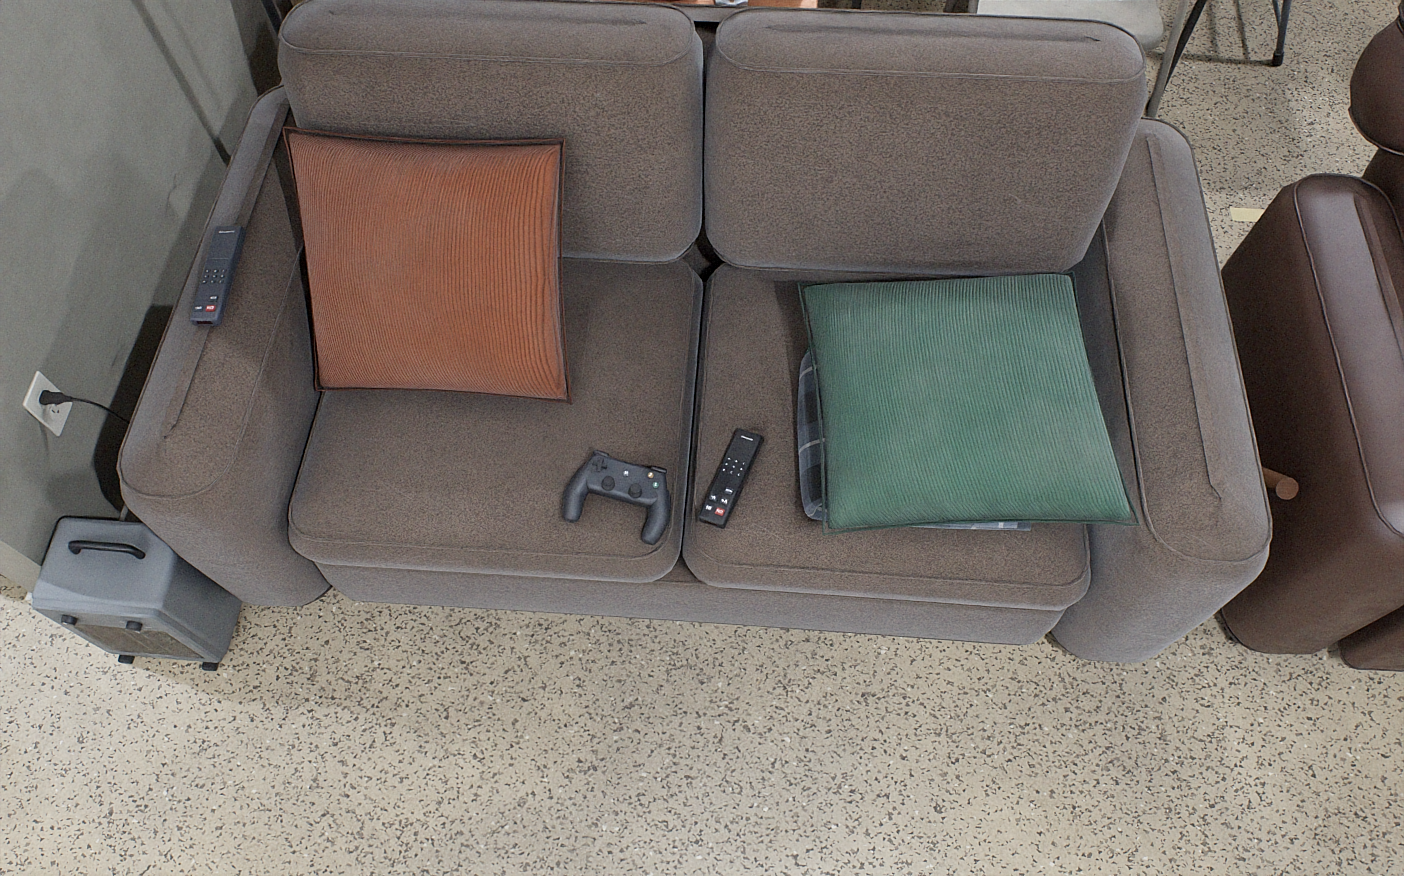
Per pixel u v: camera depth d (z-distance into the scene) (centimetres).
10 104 164.3
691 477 169.9
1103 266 168.9
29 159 169.8
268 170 175.5
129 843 180.8
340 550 164.2
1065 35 147.0
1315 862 175.4
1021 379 143.5
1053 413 141.7
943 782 183.6
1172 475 147.2
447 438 168.1
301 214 157.9
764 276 183.9
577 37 147.9
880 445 140.6
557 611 188.4
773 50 146.2
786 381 171.8
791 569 158.6
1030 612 170.3
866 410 143.1
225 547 162.1
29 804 184.2
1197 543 143.0
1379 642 171.3
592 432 168.0
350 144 154.4
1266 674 191.5
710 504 160.5
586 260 176.9
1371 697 188.8
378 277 156.0
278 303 166.6
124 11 192.9
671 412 172.0
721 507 159.9
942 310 149.9
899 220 163.0
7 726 191.1
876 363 145.6
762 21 149.7
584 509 162.1
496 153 152.7
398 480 164.7
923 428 140.7
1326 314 160.3
